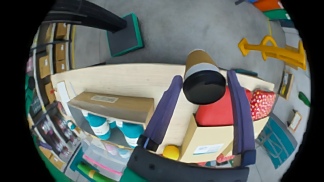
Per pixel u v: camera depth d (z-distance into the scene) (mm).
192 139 266
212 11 767
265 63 944
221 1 656
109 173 1557
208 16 810
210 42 962
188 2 745
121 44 793
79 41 913
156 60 1095
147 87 276
